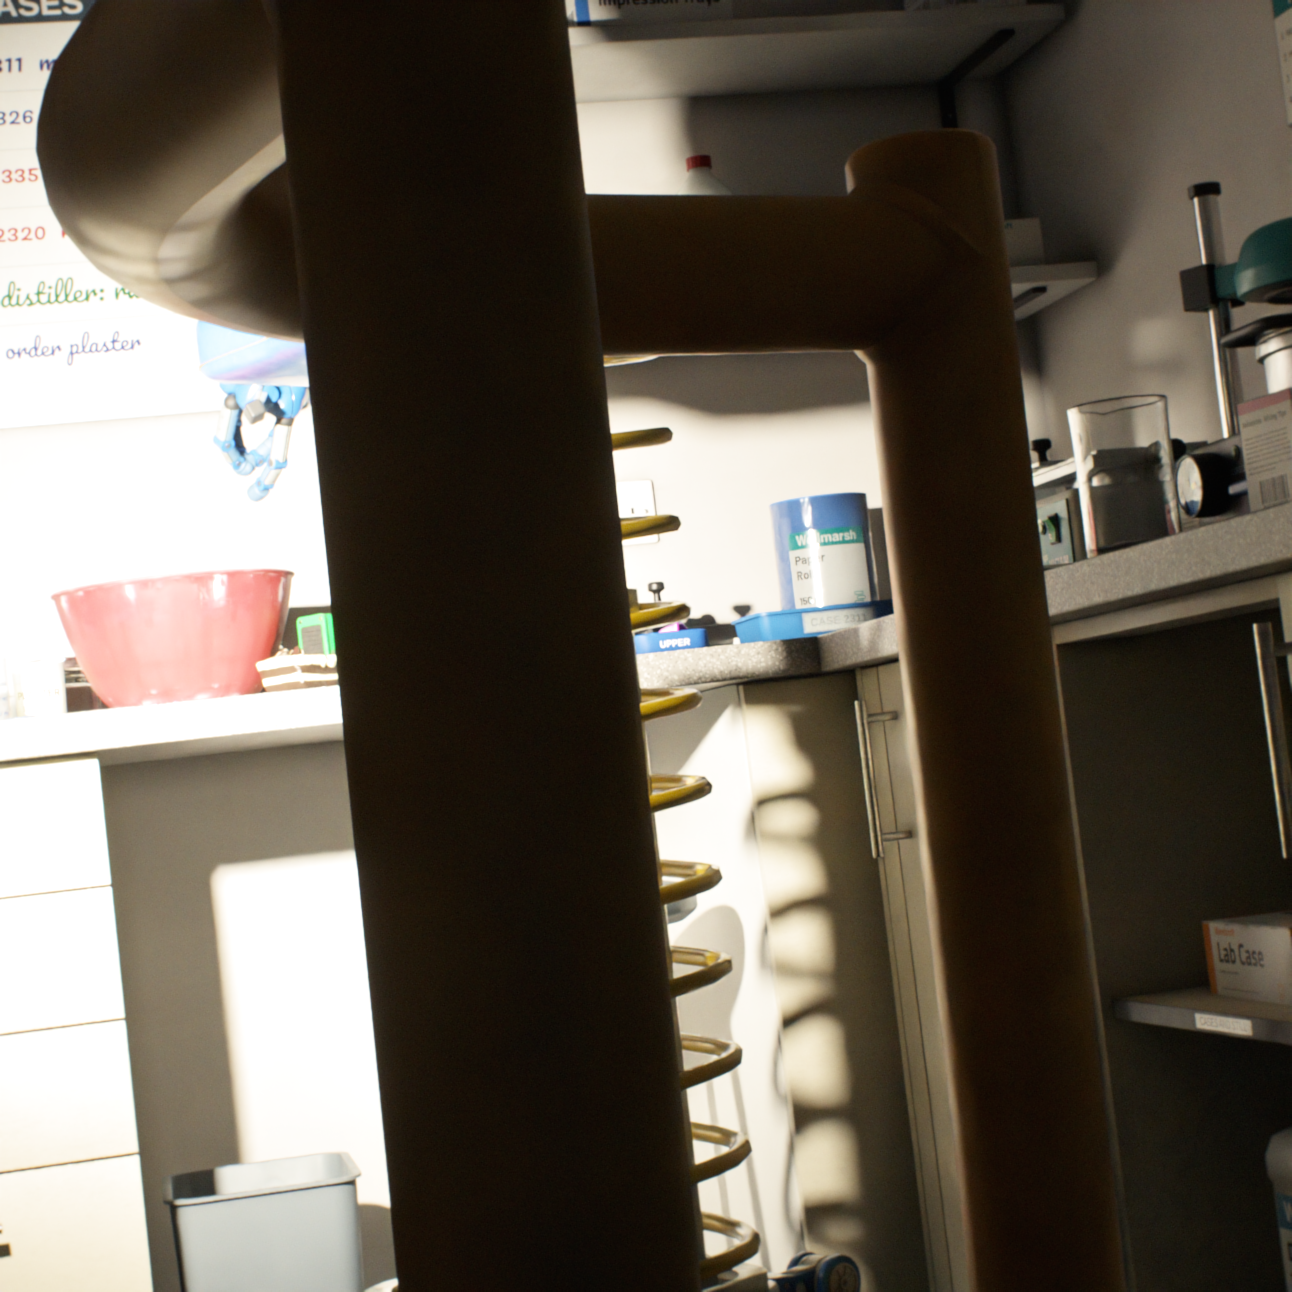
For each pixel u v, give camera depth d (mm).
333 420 688
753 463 3580
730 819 3074
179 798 3381
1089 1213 1332
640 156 3580
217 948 3376
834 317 1329
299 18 692
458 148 677
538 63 692
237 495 3427
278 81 708
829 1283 2696
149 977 3355
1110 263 3415
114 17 832
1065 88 3499
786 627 3108
